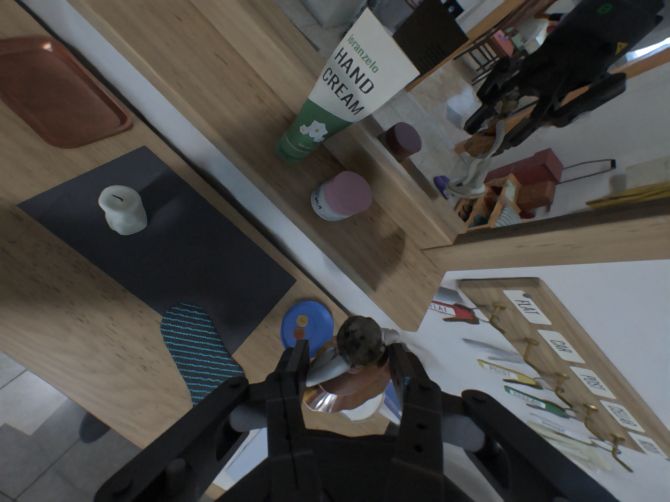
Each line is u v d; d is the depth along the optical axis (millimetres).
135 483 71
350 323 115
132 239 421
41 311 351
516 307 273
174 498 73
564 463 74
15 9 437
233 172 460
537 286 242
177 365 402
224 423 109
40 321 348
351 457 78
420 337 489
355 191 216
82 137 429
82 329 365
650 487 392
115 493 68
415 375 119
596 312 240
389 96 153
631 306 218
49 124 413
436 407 97
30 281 354
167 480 74
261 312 485
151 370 388
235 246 496
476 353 413
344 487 70
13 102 394
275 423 86
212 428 93
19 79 411
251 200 498
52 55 442
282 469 67
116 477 73
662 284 193
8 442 858
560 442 432
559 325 256
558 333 264
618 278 208
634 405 273
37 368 335
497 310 280
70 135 422
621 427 310
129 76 436
